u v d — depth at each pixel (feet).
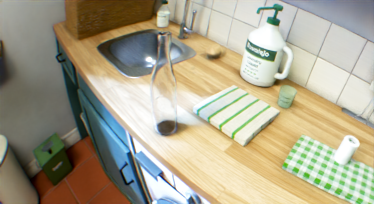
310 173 1.821
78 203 2.270
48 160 1.793
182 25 2.675
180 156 1.472
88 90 1.732
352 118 2.991
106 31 2.083
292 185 1.767
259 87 2.652
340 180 1.898
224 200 1.399
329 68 2.887
